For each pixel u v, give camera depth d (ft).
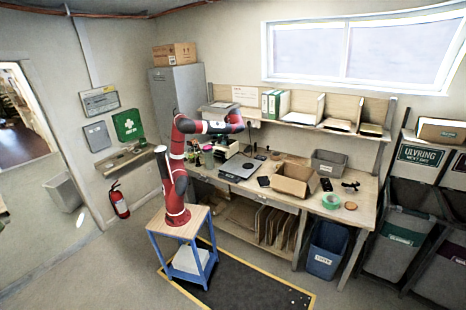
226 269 6.295
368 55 12.563
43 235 7.680
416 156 4.692
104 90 6.729
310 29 13.930
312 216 7.461
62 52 5.568
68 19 5.502
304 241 6.505
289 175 5.596
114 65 6.996
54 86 5.594
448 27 10.045
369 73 12.971
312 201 4.769
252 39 6.041
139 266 6.445
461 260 3.919
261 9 5.495
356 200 4.631
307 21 5.274
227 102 7.346
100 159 7.309
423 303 4.712
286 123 5.581
